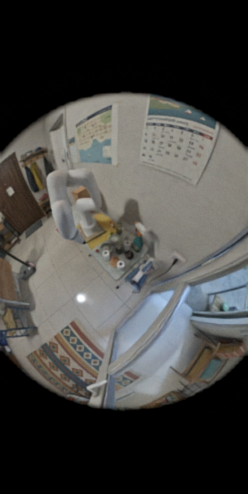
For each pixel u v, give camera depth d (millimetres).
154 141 202
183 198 311
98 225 733
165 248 597
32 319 828
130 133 218
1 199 687
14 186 837
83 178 280
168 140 169
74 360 640
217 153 96
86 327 965
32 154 624
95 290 1253
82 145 416
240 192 118
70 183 291
